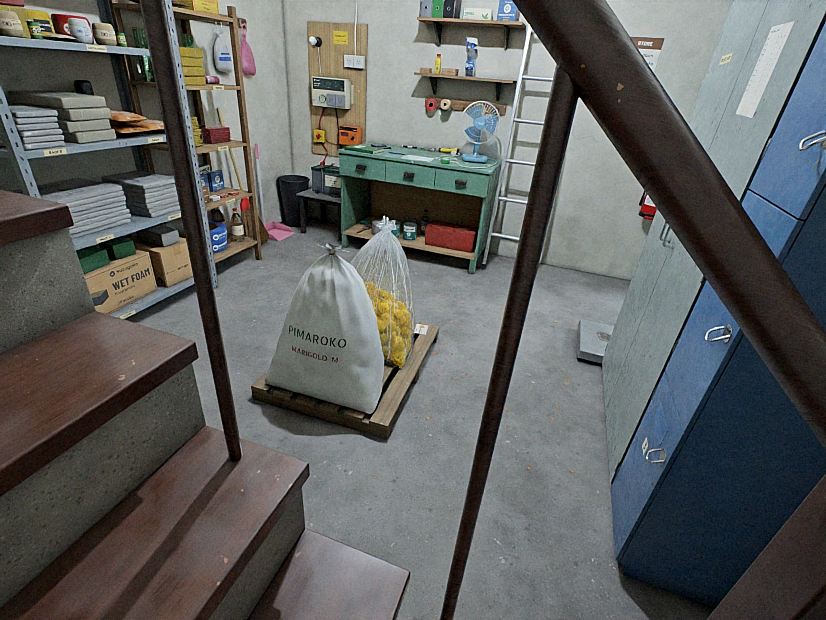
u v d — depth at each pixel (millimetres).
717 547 1175
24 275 626
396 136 3619
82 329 686
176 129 460
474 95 3274
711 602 1282
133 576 545
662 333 1404
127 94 2420
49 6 2006
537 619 1227
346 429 1818
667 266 1528
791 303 322
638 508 1239
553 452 1789
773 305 324
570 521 1511
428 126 3492
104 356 630
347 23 3346
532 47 3011
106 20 2247
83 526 588
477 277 3311
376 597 720
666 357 1311
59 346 643
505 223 3628
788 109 927
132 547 577
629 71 293
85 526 591
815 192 765
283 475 696
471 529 583
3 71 1902
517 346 438
